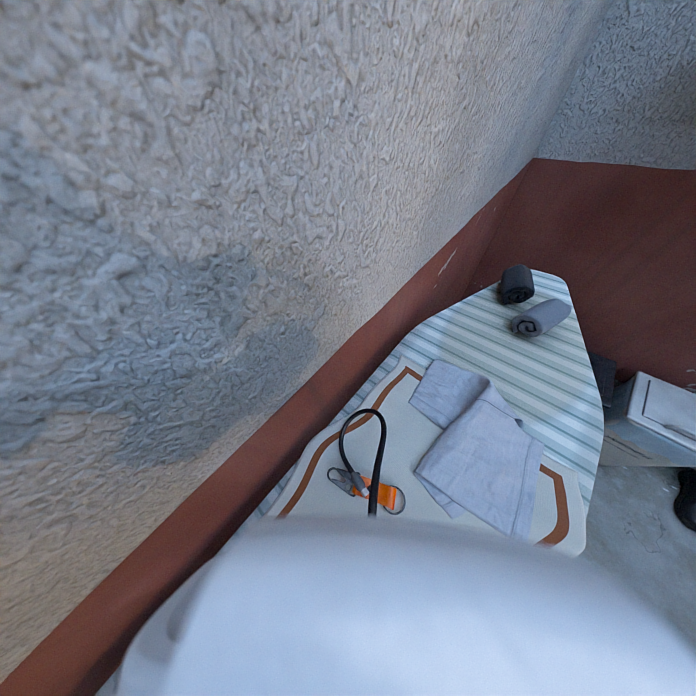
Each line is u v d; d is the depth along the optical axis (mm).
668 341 705
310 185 135
